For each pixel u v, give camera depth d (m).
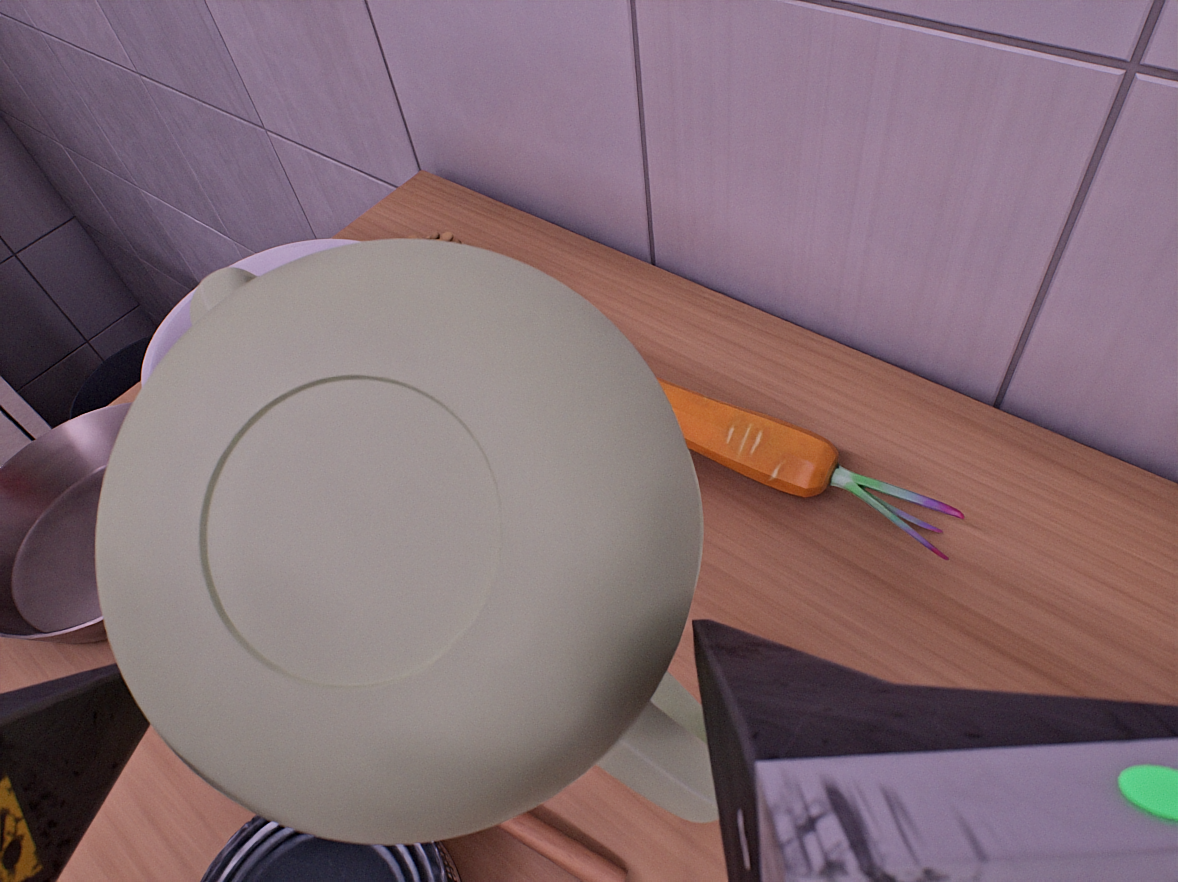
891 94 0.324
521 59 0.444
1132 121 0.277
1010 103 0.298
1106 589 0.325
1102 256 0.314
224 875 0.271
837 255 0.396
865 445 0.381
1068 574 0.331
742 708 0.078
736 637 0.110
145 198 1.056
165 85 0.774
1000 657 0.314
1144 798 0.055
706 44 0.363
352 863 0.269
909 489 0.364
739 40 0.351
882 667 0.317
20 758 0.098
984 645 0.317
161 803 0.318
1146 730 0.067
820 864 0.052
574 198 0.496
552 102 0.451
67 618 0.371
